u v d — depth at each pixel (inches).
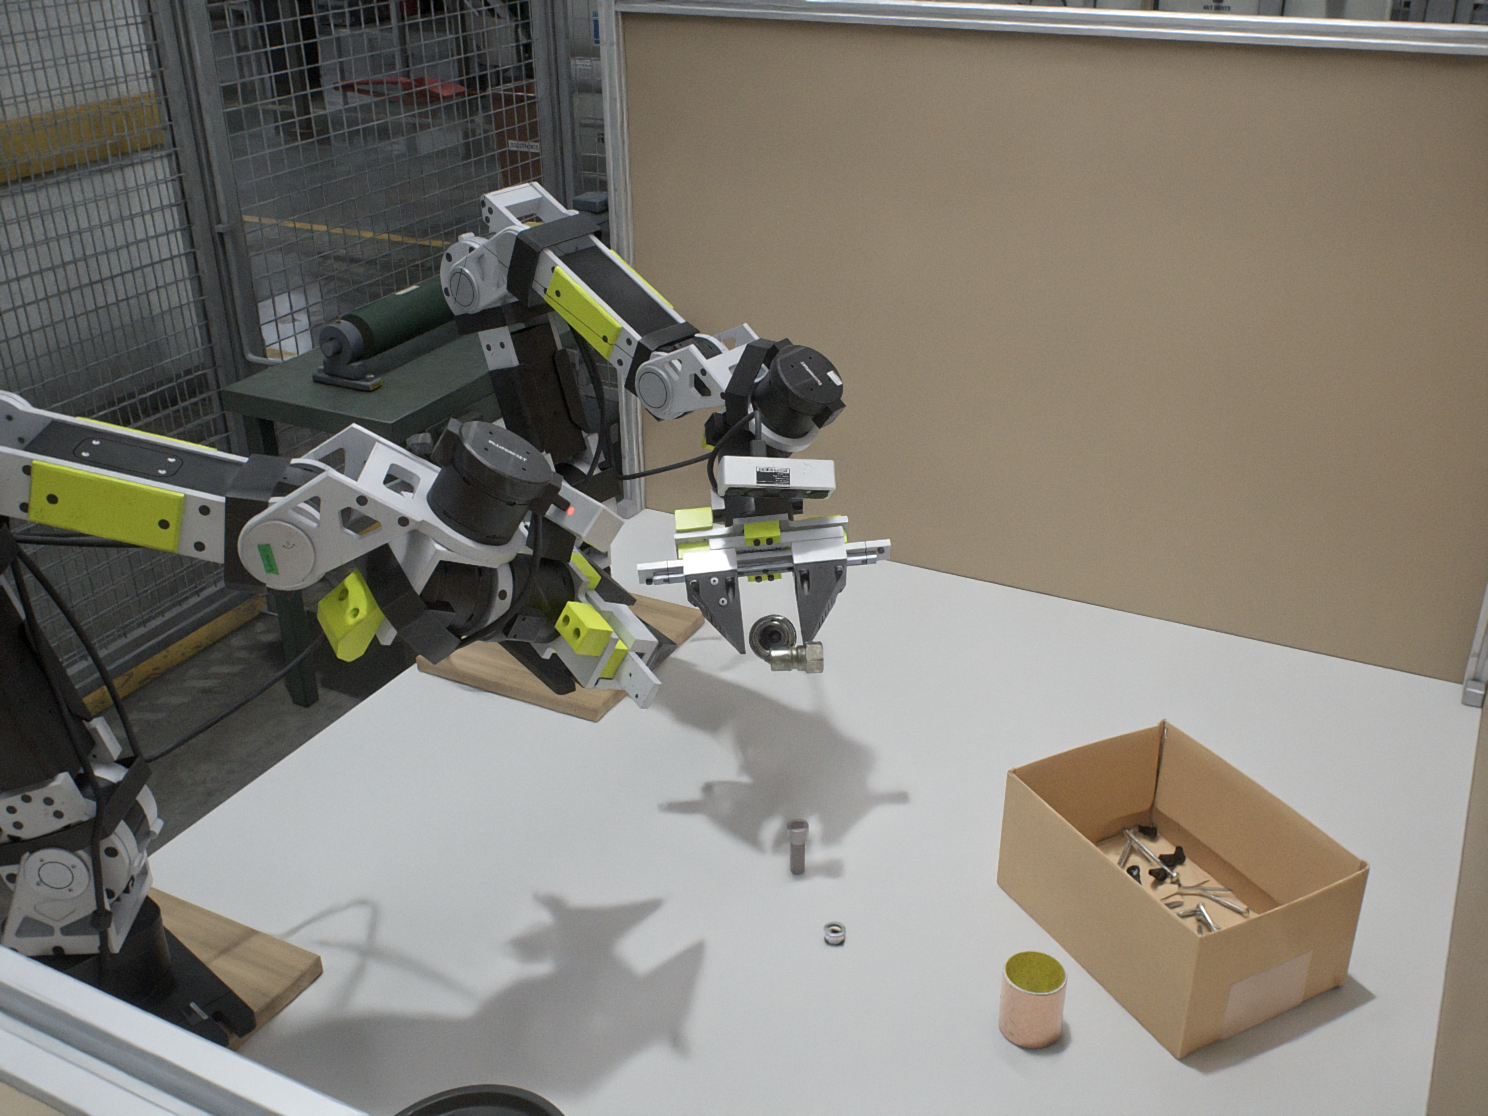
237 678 124.26
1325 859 41.55
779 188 61.38
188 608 123.49
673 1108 38.46
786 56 58.86
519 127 242.29
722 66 60.33
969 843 48.14
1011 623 61.09
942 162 57.63
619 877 46.84
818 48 58.10
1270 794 43.22
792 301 63.27
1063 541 61.90
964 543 64.18
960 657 58.70
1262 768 51.67
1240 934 38.46
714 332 65.77
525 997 42.14
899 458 63.97
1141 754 46.79
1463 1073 30.89
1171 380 56.90
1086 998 41.81
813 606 45.41
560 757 52.85
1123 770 46.73
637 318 49.98
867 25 56.79
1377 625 57.04
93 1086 8.43
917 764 52.16
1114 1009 41.41
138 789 38.83
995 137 56.24
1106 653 58.82
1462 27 47.15
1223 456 57.16
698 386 48.80
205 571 142.04
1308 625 58.35
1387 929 44.20
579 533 36.21
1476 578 54.55
